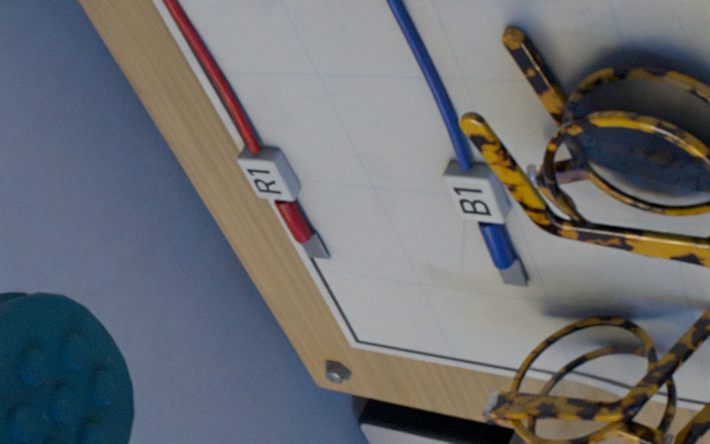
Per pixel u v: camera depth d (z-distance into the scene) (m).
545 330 0.403
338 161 0.395
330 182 0.407
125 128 0.469
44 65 0.435
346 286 0.453
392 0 0.320
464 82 0.333
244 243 0.470
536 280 0.384
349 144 0.385
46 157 0.440
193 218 0.503
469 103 0.338
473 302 0.414
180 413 0.509
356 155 0.387
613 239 0.299
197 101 0.413
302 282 0.469
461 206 0.365
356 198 0.405
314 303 0.477
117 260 0.472
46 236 0.444
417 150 0.368
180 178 0.495
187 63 0.399
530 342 0.413
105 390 0.101
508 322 0.412
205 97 0.409
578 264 0.366
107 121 0.461
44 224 0.442
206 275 0.513
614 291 0.366
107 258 0.468
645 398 0.338
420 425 0.575
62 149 0.445
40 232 0.441
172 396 0.504
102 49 0.456
